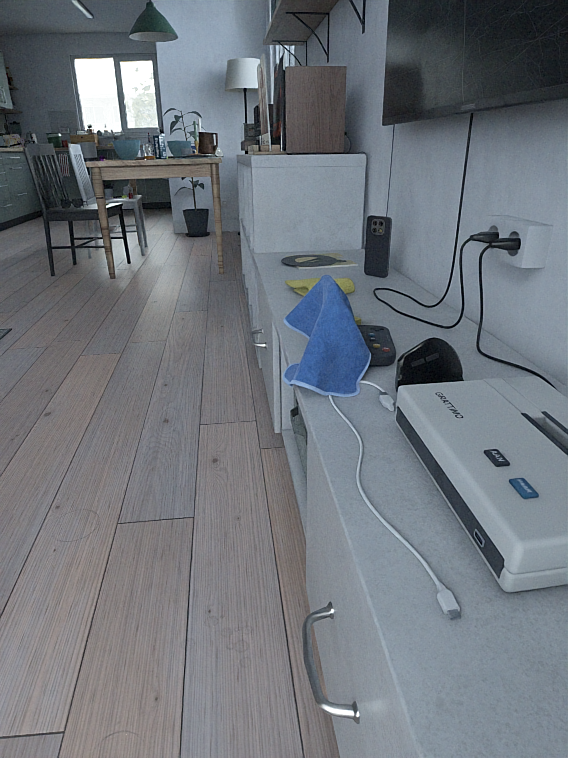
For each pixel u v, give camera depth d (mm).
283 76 1482
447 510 462
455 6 800
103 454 1359
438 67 884
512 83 664
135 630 851
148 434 1453
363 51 1583
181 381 1786
